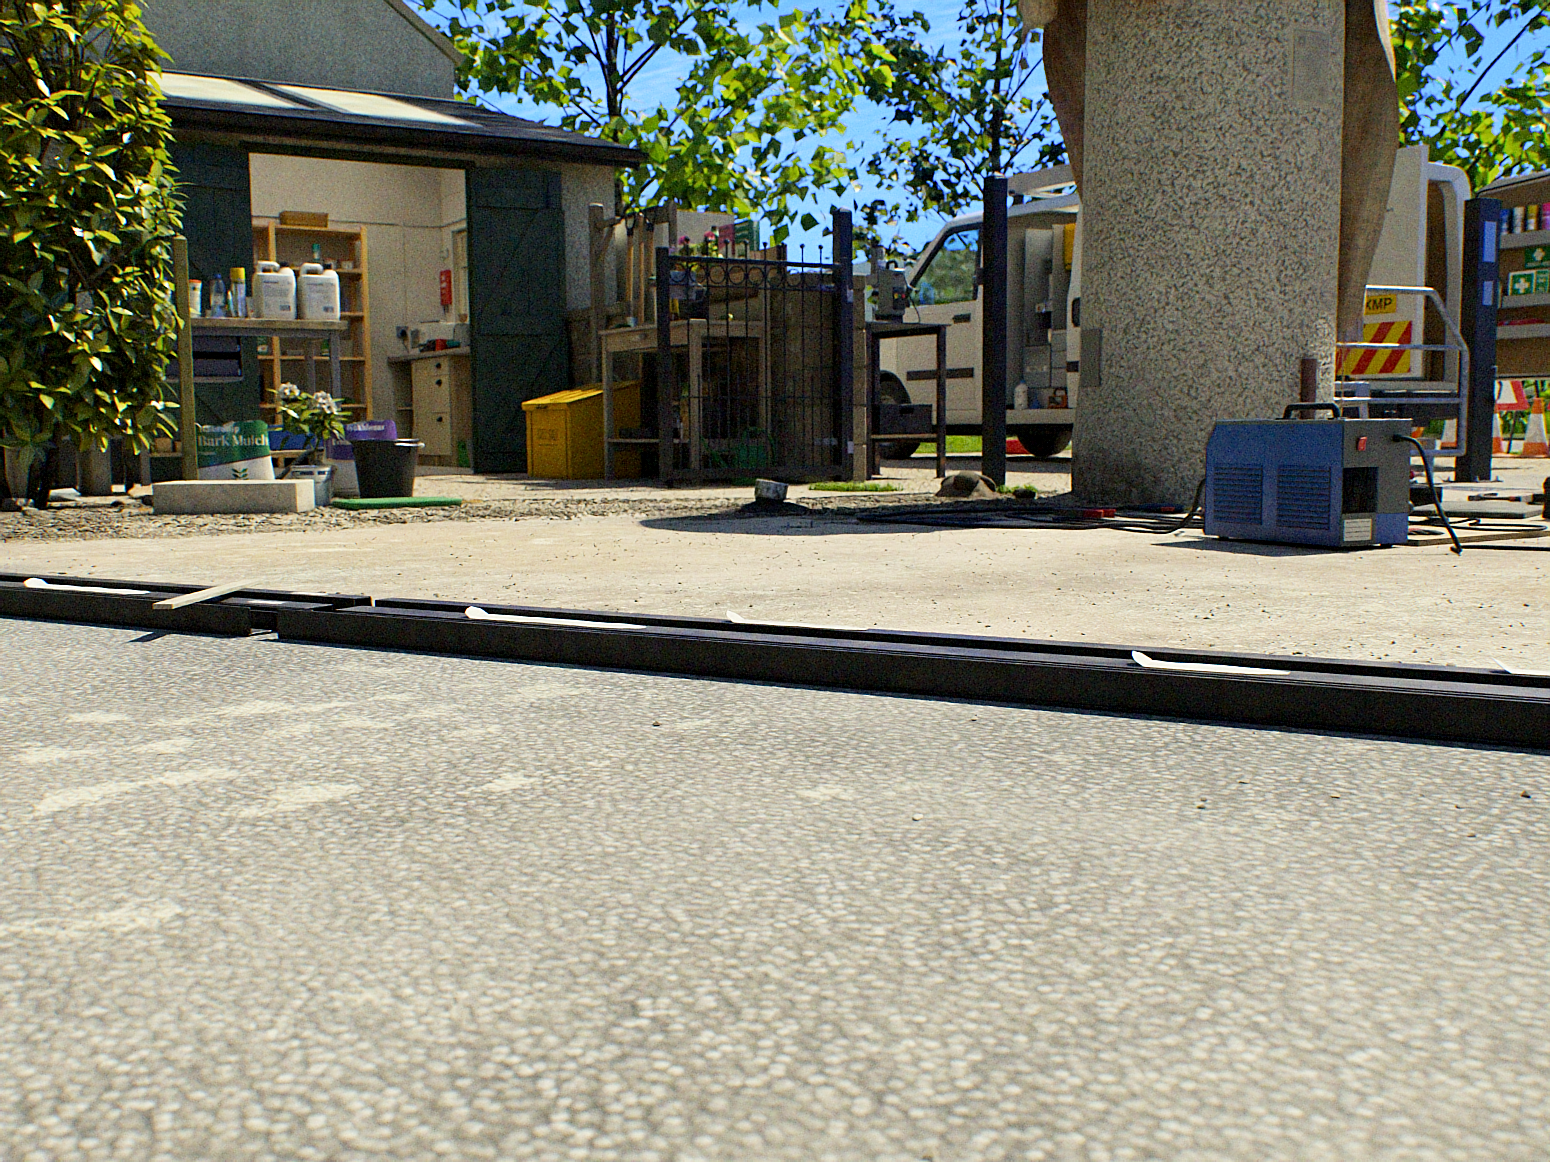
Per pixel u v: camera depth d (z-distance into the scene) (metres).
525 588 3.003
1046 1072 0.750
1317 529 3.734
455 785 1.360
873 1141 0.679
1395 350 9.011
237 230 9.326
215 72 12.137
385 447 6.290
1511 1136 0.679
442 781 1.375
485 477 9.465
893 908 1.005
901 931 0.959
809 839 1.173
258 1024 0.819
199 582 3.176
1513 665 1.967
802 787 1.341
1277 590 2.854
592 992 0.861
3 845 1.176
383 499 6.111
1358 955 0.909
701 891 1.045
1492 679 1.663
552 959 0.914
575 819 1.239
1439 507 3.611
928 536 4.282
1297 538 3.793
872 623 2.434
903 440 8.977
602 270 9.849
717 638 2.072
